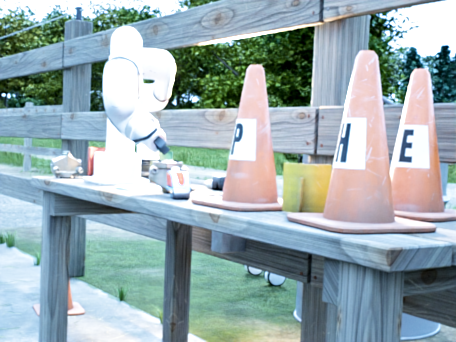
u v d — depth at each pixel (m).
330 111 1.890
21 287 3.334
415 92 1.371
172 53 49.529
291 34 37.924
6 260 4.022
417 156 1.353
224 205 1.354
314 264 1.941
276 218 1.240
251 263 2.189
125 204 1.605
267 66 43.322
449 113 1.564
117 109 1.557
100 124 3.169
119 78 1.584
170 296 2.367
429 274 1.165
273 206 1.362
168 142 2.640
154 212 1.487
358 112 1.135
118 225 3.003
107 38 3.111
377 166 1.125
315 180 1.278
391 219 1.134
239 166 1.405
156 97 1.953
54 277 2.105
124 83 1.576
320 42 1.965
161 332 2.657
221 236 2.162
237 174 1.405
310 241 1.065
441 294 1.579
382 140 1.137
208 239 2.400
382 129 1.140
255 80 1.417
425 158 1.352
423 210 1.341
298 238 1.089
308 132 1.966
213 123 2.378
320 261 1.920
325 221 1.116
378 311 0.996
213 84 38.785
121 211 2.182
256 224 1.181
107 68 1.609
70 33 3.555
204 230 2.422
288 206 1.301
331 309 1.943
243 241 2.209
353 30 1.922
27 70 4.043
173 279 2.351
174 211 1.415
